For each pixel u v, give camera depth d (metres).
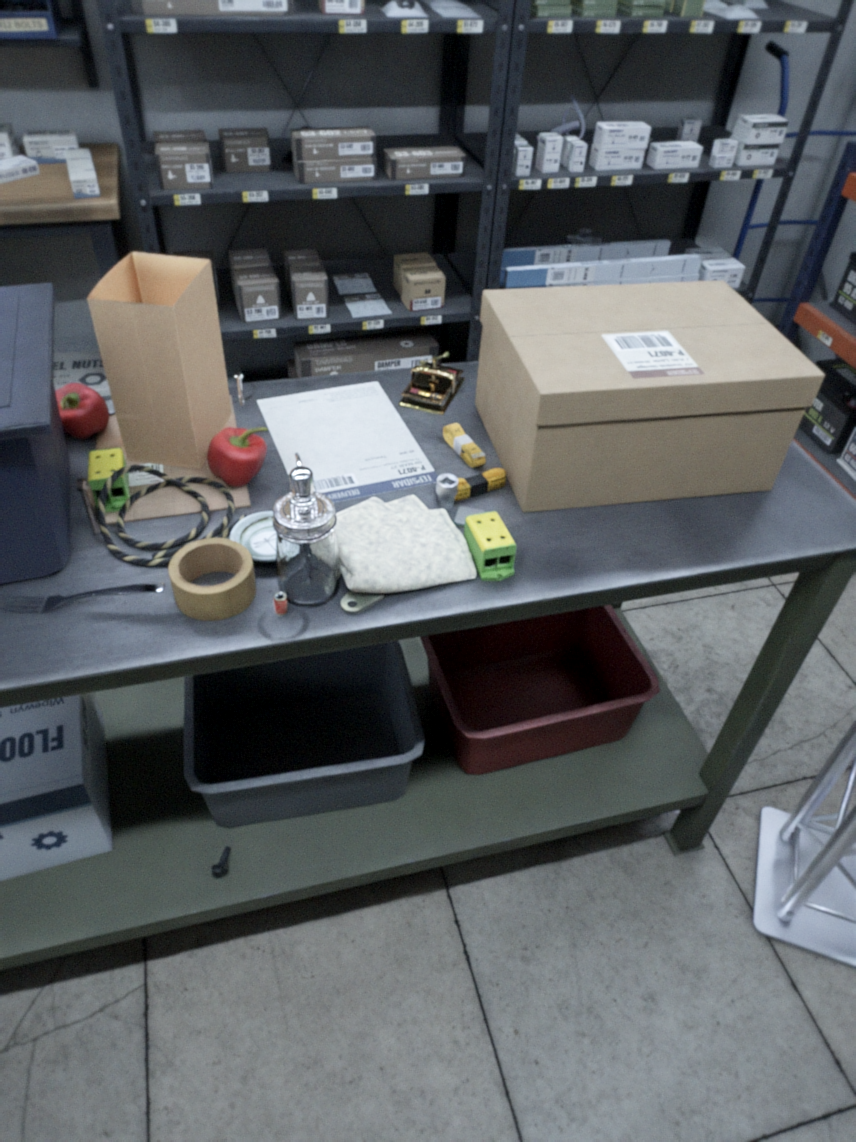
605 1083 1.422
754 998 1.537
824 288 2.575
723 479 1.183
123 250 2.487
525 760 1.601
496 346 1.185
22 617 0.964
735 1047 1.474
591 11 2.017
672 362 1.087
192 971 1.527
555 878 1.694
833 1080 1.442
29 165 2.051
